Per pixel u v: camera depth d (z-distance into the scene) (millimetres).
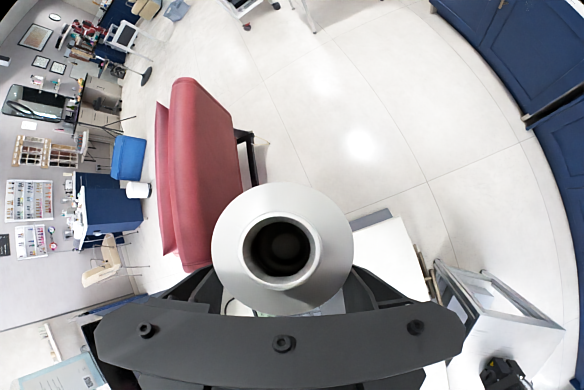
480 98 720
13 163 1212
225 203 764
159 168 625
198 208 585
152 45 2279
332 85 1067
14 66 1053
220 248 97
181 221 553
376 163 996
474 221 789
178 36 1882
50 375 113
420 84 853
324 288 95
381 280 101
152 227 2012
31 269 1221
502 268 716
